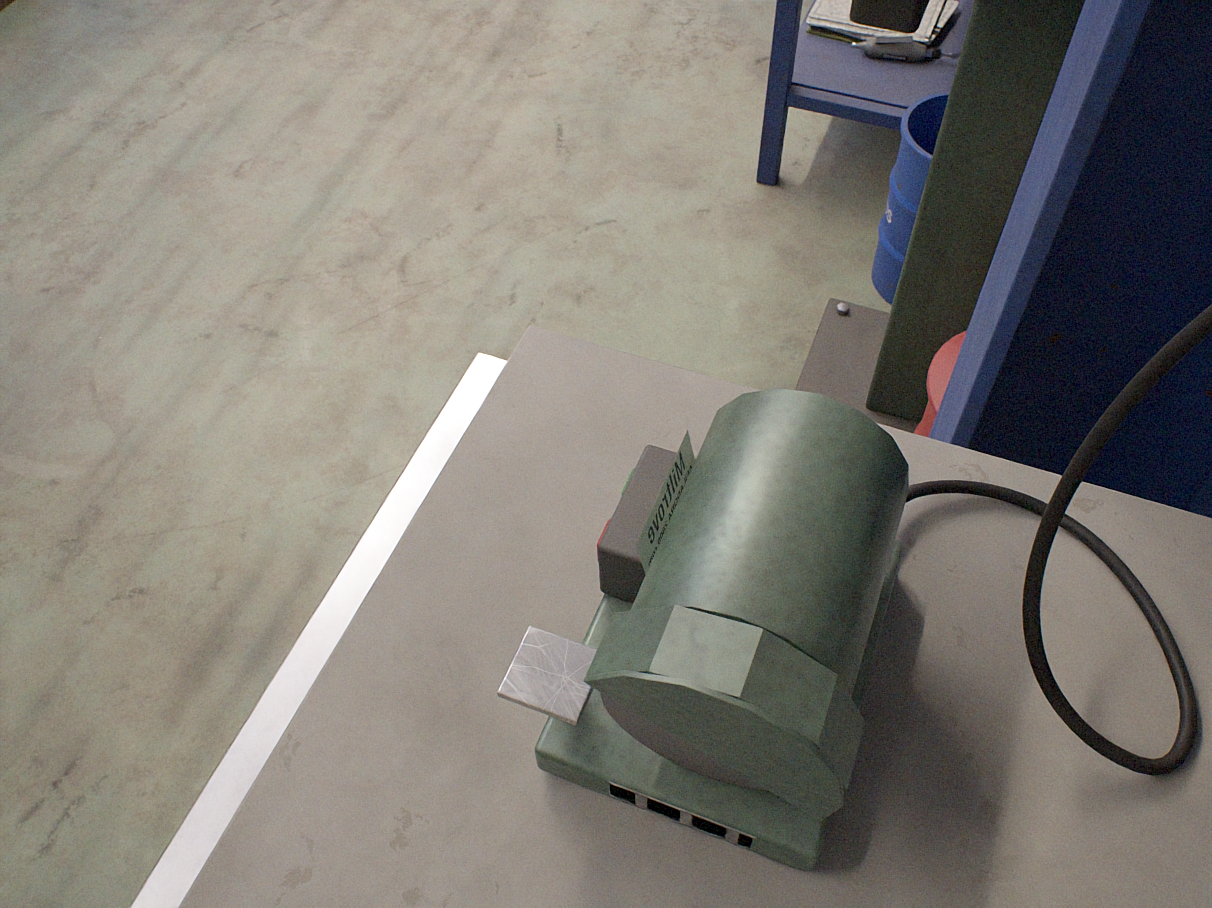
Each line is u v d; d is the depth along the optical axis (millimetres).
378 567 625
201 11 2615
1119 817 507
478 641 569
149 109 2372
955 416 805
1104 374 836
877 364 1693
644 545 479
